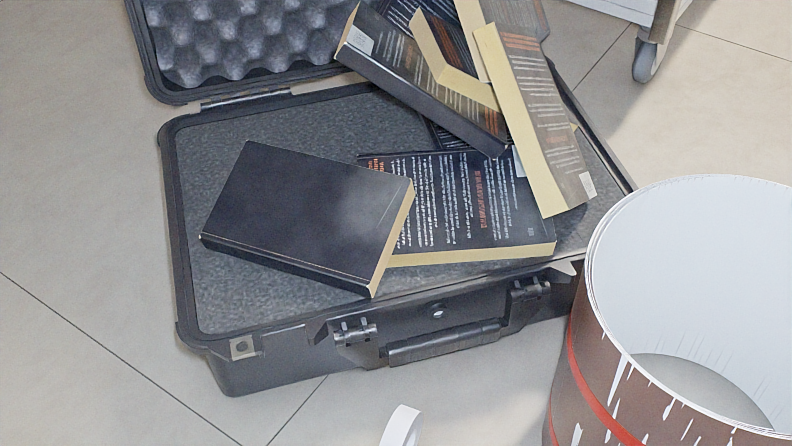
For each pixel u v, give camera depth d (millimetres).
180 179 803
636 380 492
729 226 635
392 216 685
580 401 577
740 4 1215
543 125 691
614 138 1009
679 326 745
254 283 707
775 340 686
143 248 900
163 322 828
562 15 1206
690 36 1159
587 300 527
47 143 1030
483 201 723
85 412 757
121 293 856
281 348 707
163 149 827
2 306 848
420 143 831
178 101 866
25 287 865
